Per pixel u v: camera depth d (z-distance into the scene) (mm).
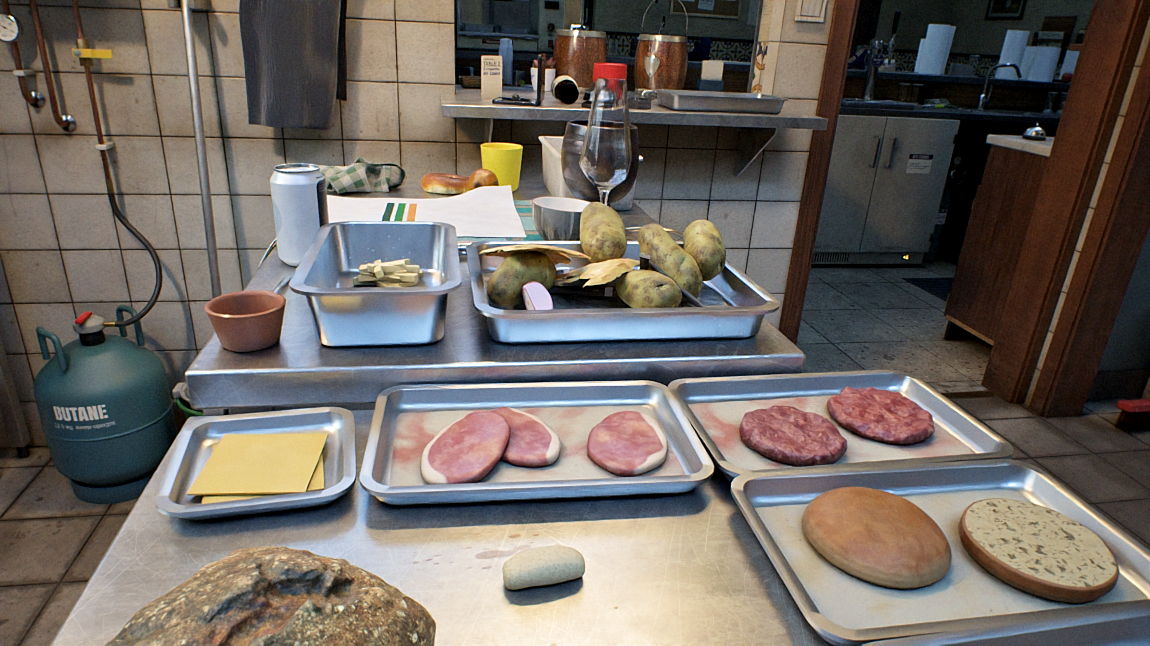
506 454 592
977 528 514
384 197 1307
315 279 730
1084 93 2328
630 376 716
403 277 835
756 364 737
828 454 607
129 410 1792
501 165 1353
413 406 668
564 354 711
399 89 1885
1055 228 2458
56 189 1833
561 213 1023
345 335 689
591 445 613
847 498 525
